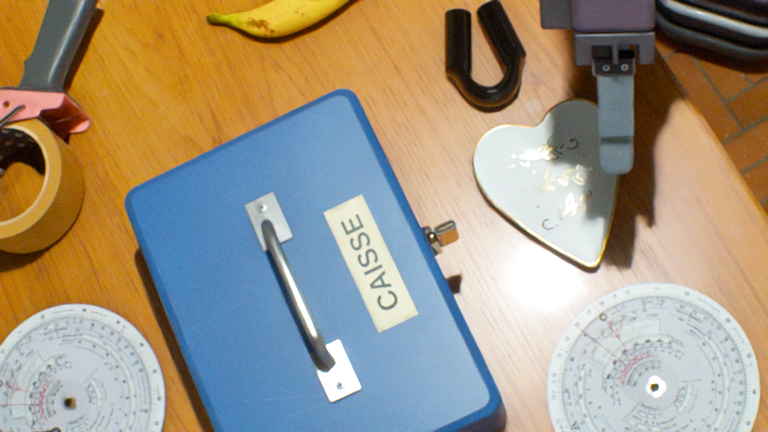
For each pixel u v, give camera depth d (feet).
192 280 2.717
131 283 3.049
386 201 2.706
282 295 2.679
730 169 2.922
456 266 2.949
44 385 2.987
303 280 2.682
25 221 2.942
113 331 2.998
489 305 2.912
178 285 2.718
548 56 3.065
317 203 2.727
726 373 2.778
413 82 3.095
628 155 2.491
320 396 2.607
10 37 3.299
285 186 2.748
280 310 2.671
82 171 3.125
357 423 2.580
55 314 3.036
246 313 2.679
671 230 2.901
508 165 2.979
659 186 2.935
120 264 3.067
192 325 2.688
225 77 3.170
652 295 2.854
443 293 2.634
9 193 3.166
